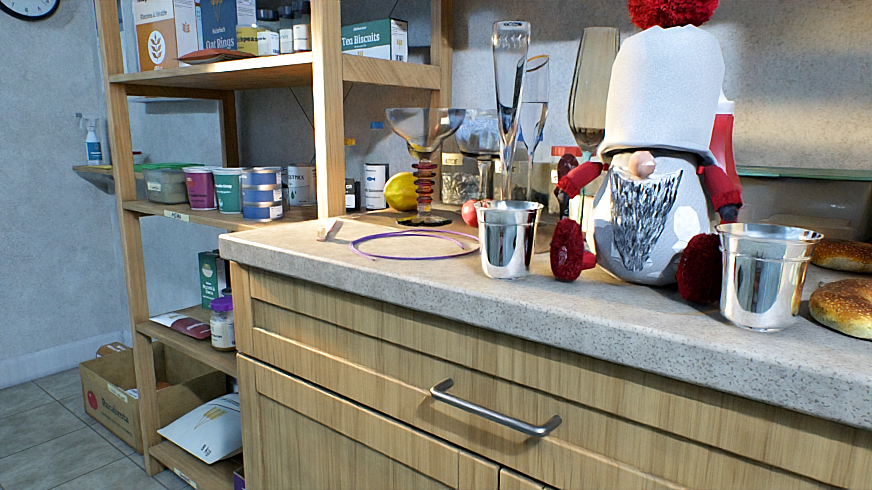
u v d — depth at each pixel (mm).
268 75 1257
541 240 792
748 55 919
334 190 1034
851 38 835
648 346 453
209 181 1404
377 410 711
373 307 672
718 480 457
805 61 874
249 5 1553
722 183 524
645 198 530
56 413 2125
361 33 1270
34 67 2277
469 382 605
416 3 1318
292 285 766
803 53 874
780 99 901
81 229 2487
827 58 856
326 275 693
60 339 2479
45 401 2217
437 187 1285
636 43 536
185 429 1659
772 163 922
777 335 440
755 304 437
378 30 1232
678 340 438
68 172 2419
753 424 428
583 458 525
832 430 397
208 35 1632
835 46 848
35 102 2295
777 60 896
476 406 552
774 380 400
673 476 480
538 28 1139
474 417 600
